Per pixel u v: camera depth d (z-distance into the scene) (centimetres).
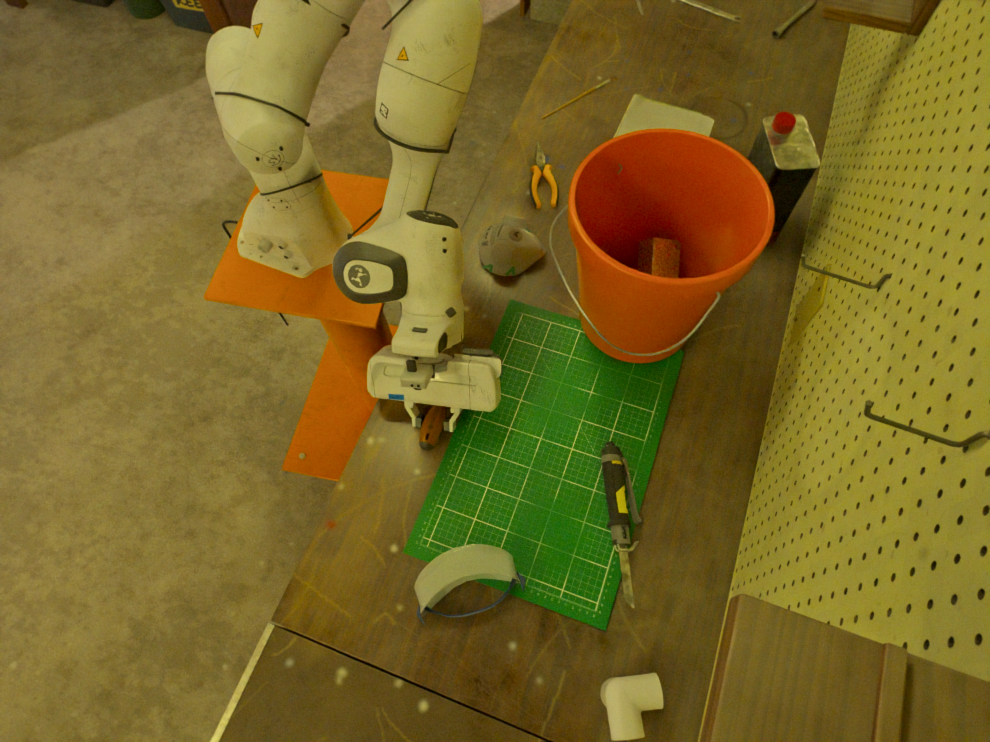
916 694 28.1
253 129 88.5
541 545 92.5
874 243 75.0
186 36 281.3
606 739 82.1
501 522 94.1
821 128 124.8
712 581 89.9
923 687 28.2
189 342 215.0
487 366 92.5
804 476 73.7
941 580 40.9
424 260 85.7
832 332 80.1
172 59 275.3
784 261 112.0
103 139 256.6
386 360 94.4
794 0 140.9
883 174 80.1
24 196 245.3
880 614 47.0
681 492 95.4
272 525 187.6
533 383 103.5
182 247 232.1
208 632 175.6
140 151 253.1
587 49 136.7
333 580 91.8
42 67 276.2
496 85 261.4
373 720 84.0
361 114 257.2
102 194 244.3
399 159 90.7
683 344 102.7
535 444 99.0
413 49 75.3
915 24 82.7
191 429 201.5
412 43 75.2
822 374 78.7
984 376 43.4
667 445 98.6
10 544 188.1
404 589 90.9
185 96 265.3
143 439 200.7
